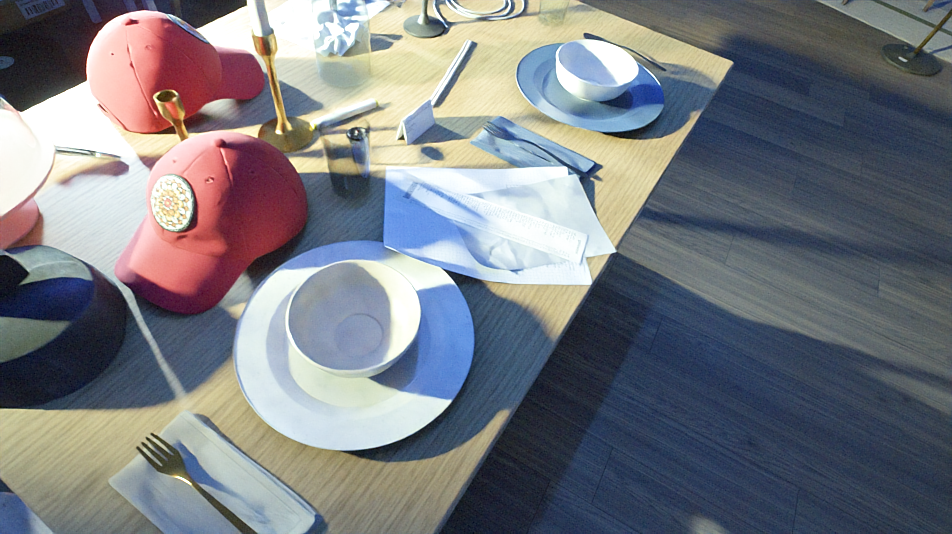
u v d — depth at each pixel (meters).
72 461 0.494
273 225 0.609
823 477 1.327
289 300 0.608
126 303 0.599
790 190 1.986
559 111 0.868
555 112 0.864
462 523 1.186
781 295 1.673
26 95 1.702
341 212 0.713
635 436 1.347
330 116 0.813
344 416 0.530
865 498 1.305
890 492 1.320
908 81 2.558
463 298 0.622
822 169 2.081
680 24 2.697
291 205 0.629
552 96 0.912
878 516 1.281
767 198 1.947
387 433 0.519
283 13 1.004
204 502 0.481
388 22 1.019
